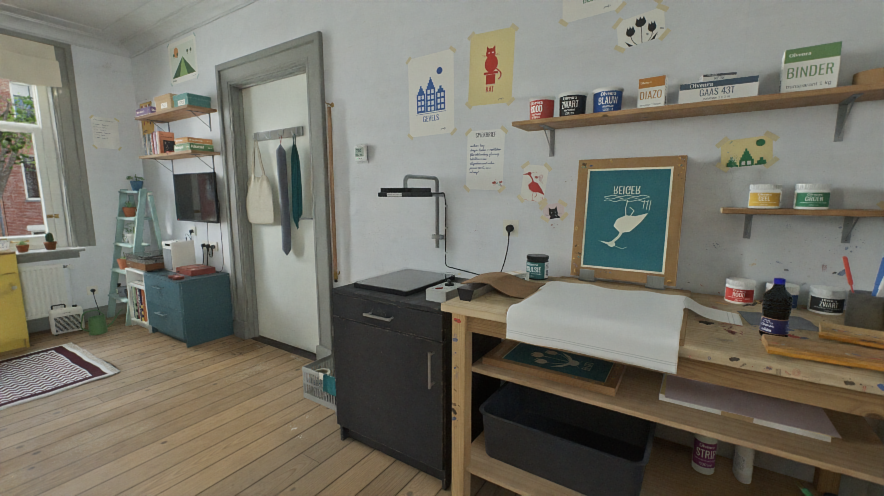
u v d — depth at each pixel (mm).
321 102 2561
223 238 3478
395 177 2338
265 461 1858
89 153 3830
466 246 2128
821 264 1360
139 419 2204
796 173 1367
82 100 3757
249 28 2924
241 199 3270
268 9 2782
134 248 3765
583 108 1606
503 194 1974
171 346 3259
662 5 1518
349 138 2504
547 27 1762
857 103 1267
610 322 1117
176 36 3485
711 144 1488
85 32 3643
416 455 1715
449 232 2177
